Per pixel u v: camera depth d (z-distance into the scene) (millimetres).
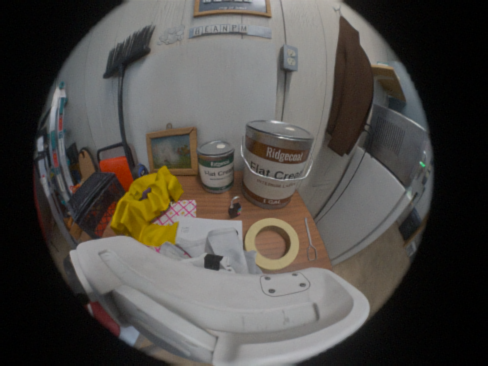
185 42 212
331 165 541
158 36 162
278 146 189
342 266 442
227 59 252
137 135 358
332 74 253
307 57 236
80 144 340
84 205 167
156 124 347
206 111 341
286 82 318
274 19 142
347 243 410
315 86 308
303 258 164
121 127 294
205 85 297
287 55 224
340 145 346
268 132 189
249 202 305
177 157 381
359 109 239
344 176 551
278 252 186
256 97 321
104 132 360
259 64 261
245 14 139
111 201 499
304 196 685
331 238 584
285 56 228
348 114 268
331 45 154
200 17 140
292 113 390
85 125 282
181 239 181
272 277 53
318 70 261
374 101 241
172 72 258
